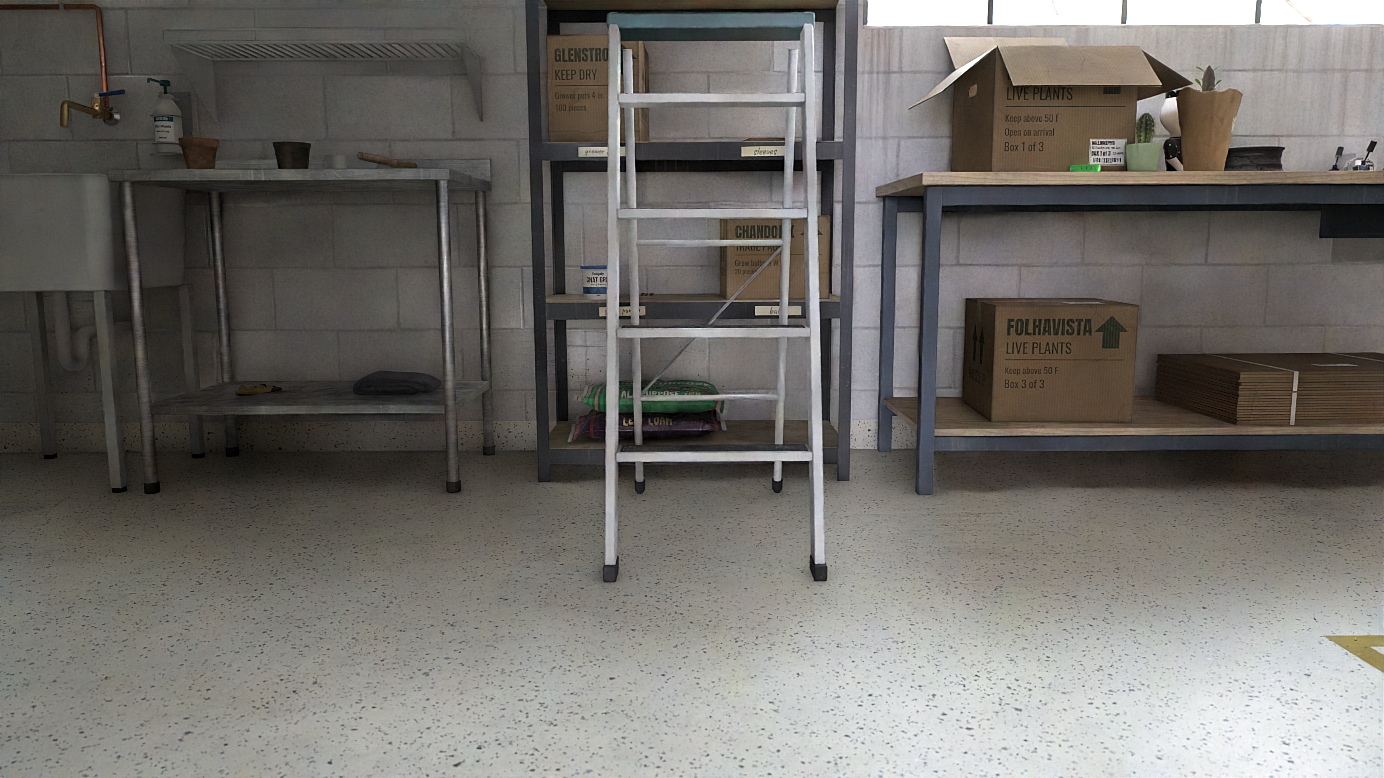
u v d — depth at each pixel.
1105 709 1.453
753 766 1.298
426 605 1.884
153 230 2.881
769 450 2.051
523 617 1.821
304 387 3.067
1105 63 2.571
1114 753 1.327
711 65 3.138
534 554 2.193
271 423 3.292
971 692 1.509
